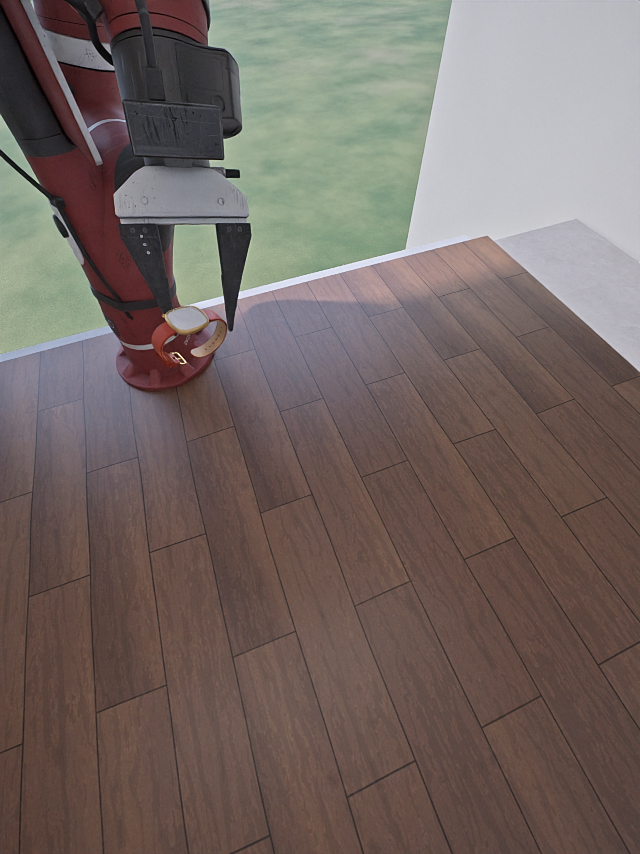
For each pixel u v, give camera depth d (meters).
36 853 0.398
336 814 0.410
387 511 0.597
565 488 0.610
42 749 0.446
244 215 0.374
